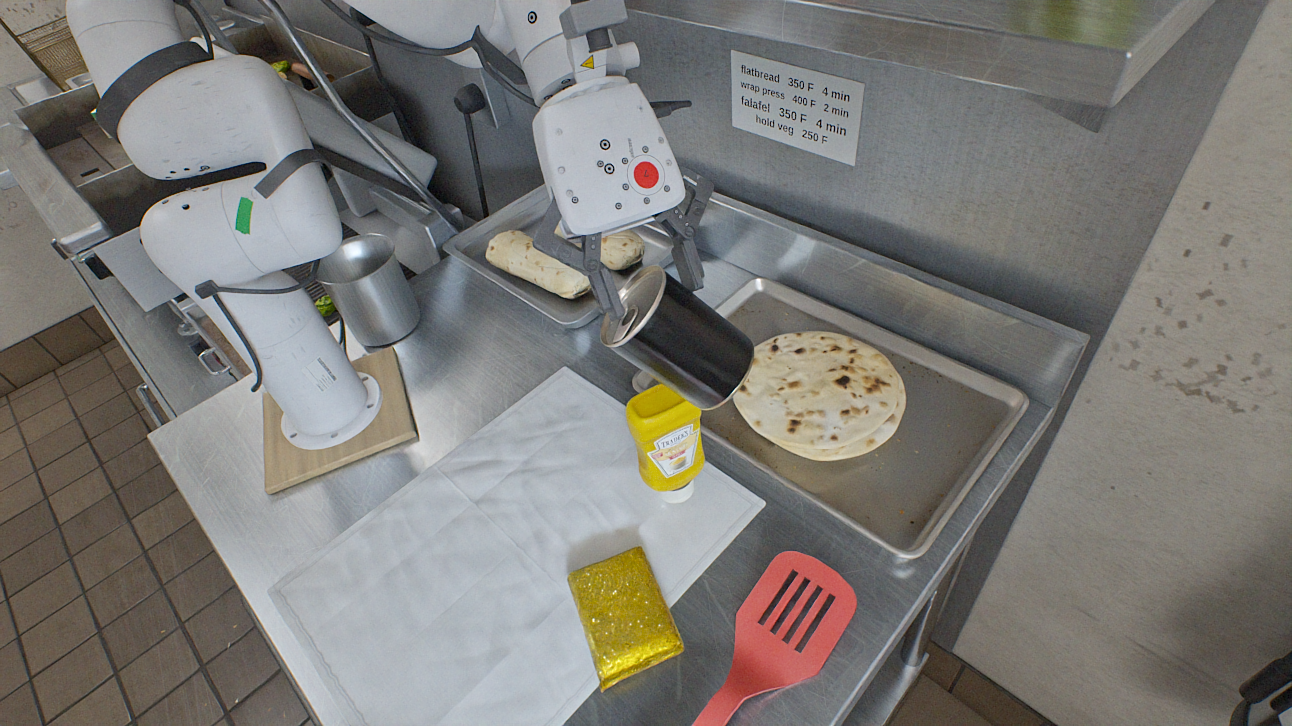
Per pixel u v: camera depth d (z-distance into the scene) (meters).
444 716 0.588
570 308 0.972
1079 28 0.358
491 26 0.526
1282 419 0.634
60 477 2.106
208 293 0.651
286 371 0.747
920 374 0.806
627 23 0.934
